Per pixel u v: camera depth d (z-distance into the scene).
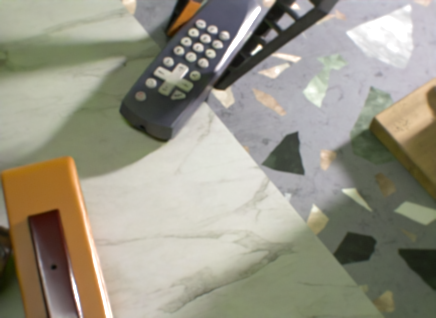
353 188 0.511
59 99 0.533
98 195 0.495
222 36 0.546
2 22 0.568
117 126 0.524
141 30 0.572
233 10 0.562
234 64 0.526
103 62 0.553
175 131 0.509
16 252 0.383
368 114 0.544
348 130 0.536
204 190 0.501
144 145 0.517
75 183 0.408
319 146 0.527
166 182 0.503
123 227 0.483
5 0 0.580
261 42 0.509
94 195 0.494
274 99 0.546
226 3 0.566
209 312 0.457
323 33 0.583
